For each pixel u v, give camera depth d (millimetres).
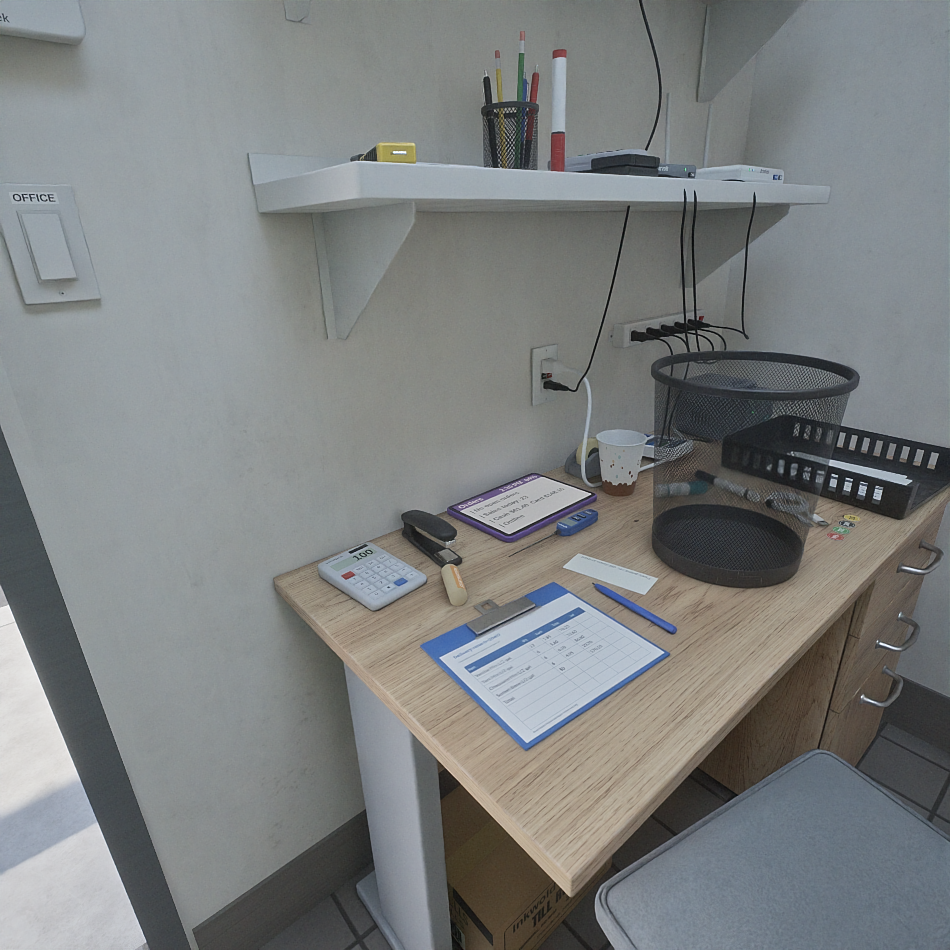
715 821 793
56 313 634
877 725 1408
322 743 1049
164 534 771
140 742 828
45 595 693
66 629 717
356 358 883
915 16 1115
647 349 1369
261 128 714
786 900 690
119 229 649
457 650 706
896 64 1154
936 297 1205
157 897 905
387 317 899
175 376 727
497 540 966
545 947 1062
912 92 1147
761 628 731
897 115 1174
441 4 819
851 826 778
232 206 717
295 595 836
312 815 1082
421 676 673
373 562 877
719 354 915
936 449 1121
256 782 978
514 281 1046
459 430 1058
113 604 753
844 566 856
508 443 1150
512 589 831
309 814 1076
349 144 789
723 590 811
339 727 1065
